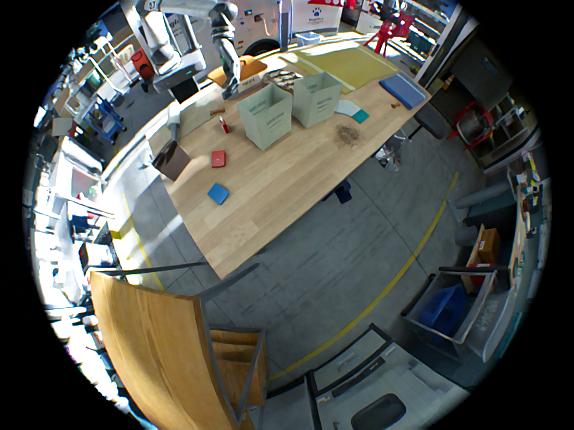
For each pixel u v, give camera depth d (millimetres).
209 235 446
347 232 1304
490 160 1386
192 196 473
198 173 491
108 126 1307
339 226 1315
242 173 491
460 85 2267
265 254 1260
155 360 230
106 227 1156
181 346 255
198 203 468
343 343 1068
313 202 471
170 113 482
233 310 1143
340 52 684
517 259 344
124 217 1304
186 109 559
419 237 1287
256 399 560
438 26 3582
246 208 465
